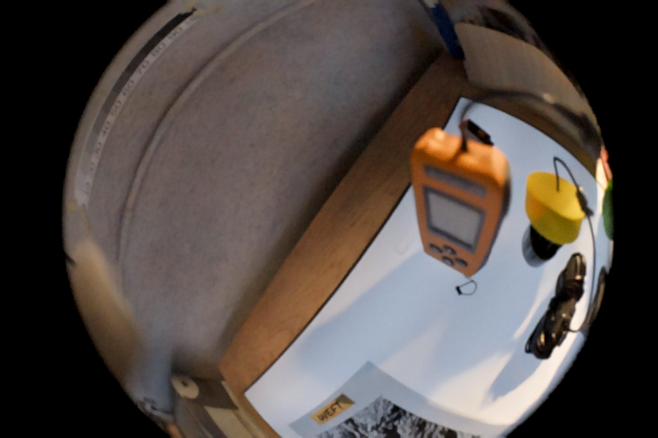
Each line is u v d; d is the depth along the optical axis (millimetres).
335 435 149
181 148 192
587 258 64
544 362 59
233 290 338
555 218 77
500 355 117
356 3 200
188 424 123
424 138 117
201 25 101
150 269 208
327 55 249
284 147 291
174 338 269
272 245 355
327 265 275
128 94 83
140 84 93
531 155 167
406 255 227
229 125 223
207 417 156
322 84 274
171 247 230
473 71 214
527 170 168
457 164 97
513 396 62
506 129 199
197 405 173
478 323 153
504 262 161
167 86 132
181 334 281
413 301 203
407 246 231
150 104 126
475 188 96
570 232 64
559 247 89
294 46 212
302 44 216
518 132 185
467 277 175
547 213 86
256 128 250
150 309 216
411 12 263
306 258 298
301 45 216
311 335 246
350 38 249
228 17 119
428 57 376
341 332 228
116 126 93
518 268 147
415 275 213
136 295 189
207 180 237
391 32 280
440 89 286
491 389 96
